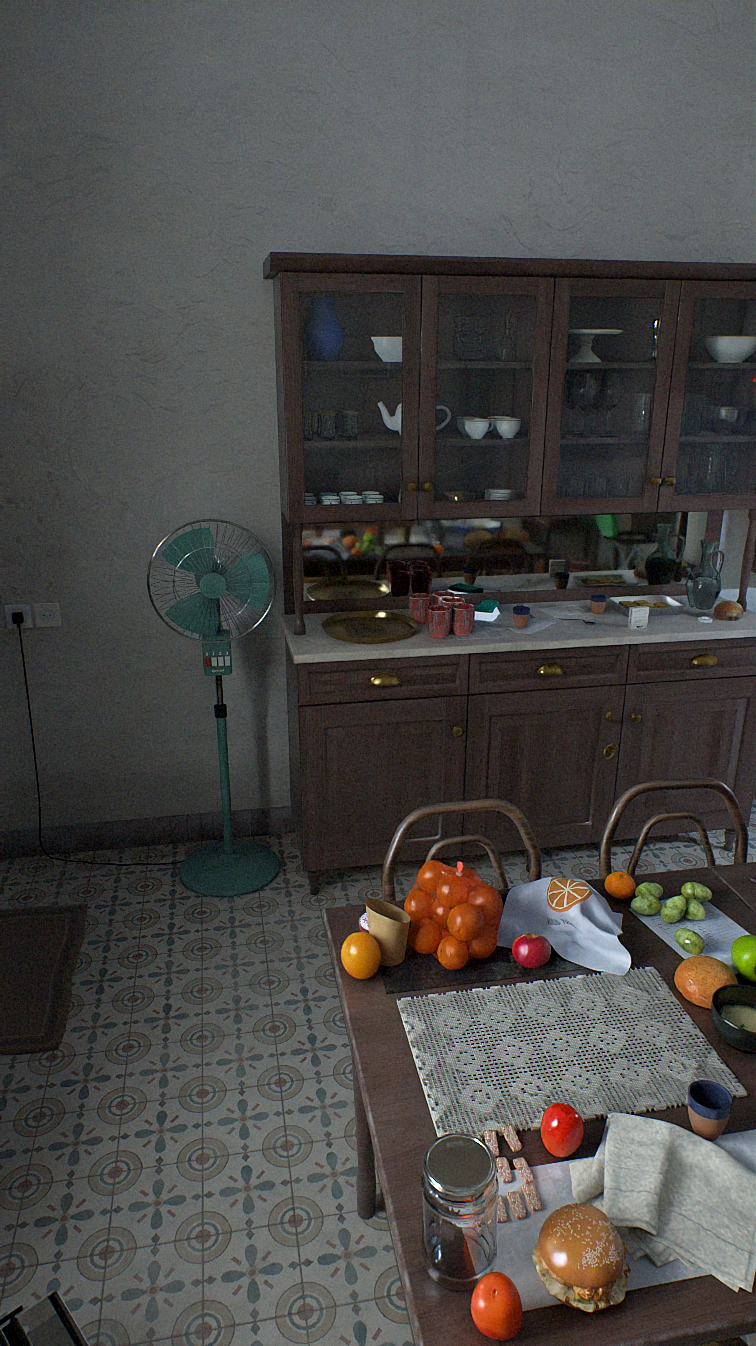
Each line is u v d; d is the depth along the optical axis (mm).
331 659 2818
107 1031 2517
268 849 3404
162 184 2741
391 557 3223
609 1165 1180
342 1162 2111
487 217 2949
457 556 3269
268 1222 1964
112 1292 1817
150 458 3001
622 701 3088
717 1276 1072
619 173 2981
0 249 2718
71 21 2563
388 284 2663
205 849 3392
